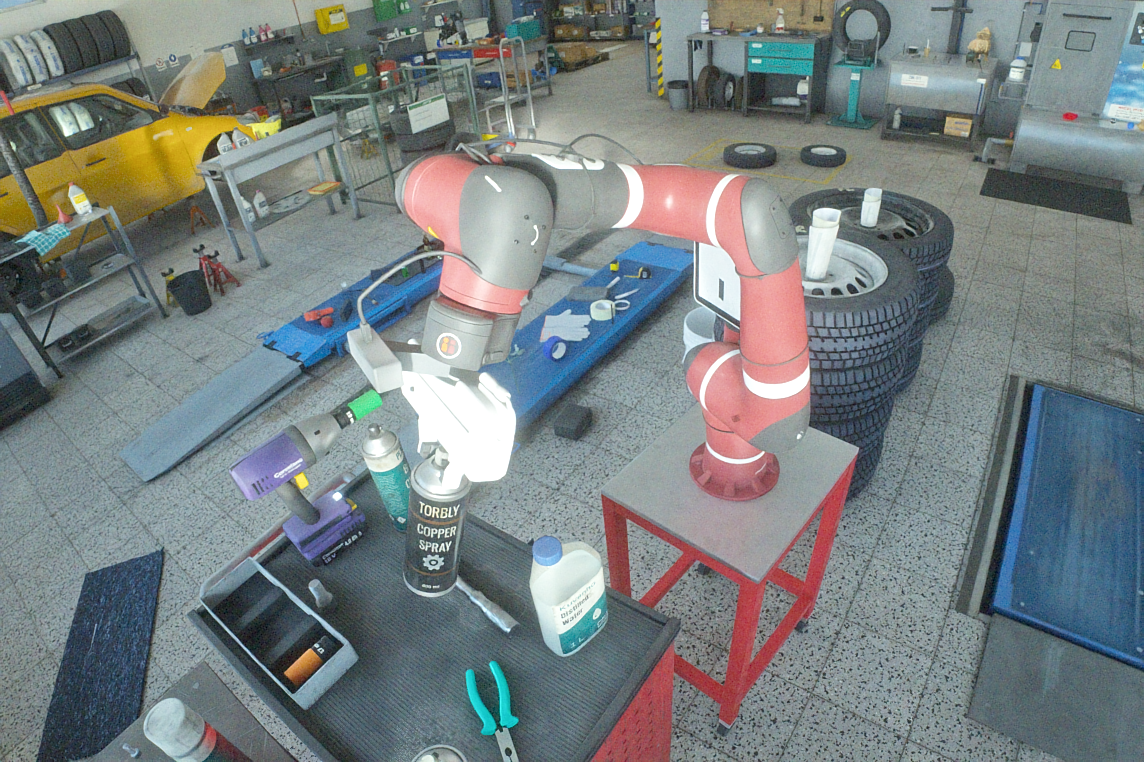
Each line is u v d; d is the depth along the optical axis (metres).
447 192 0.562
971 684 1.699
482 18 11.244
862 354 1.834
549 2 13.185
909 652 1.813
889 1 5.622
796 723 1.700
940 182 4.762
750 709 1.753
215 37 8.052
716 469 1.371
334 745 0.824
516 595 0.999
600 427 2.822
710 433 1.334
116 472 2.962
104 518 2.697
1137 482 2.143
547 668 0.892
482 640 0.940
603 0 12.757
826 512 1.570
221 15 7.999
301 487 1.022
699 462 1.443
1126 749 1.457
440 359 0.557
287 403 3.257
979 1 5.150
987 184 4.659
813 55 5.886
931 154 5.326
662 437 1.544
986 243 3.855
